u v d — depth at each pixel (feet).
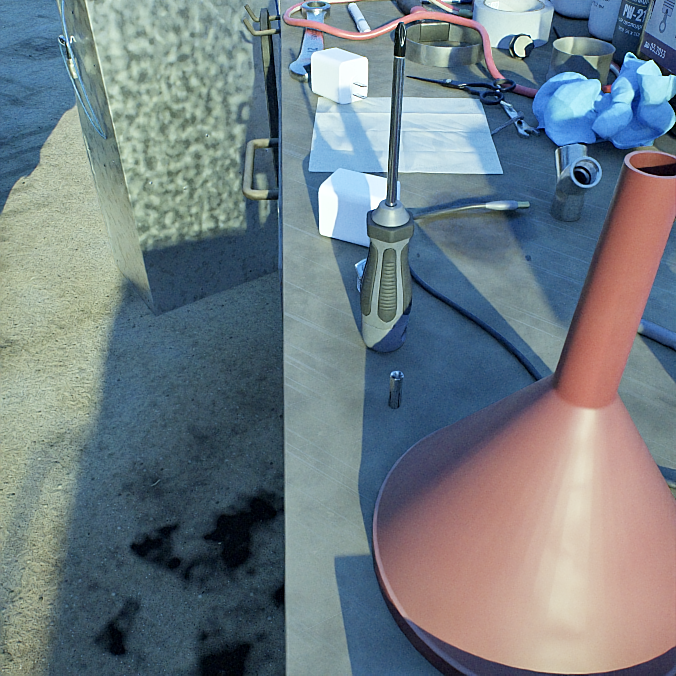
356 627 1.017
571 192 1.843
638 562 0.886
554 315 1.592
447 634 0.940
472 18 3.171
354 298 1.642
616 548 0.872
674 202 0.669
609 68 2.660
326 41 3.151
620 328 0.763
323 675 0.964
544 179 2.111
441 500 0.980
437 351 1.494
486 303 1.627
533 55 3.004
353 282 1.692
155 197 5.549
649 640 0.904
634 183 0.665
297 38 3.185
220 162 5.721
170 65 5.031
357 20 3.278
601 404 0.840
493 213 1.952
